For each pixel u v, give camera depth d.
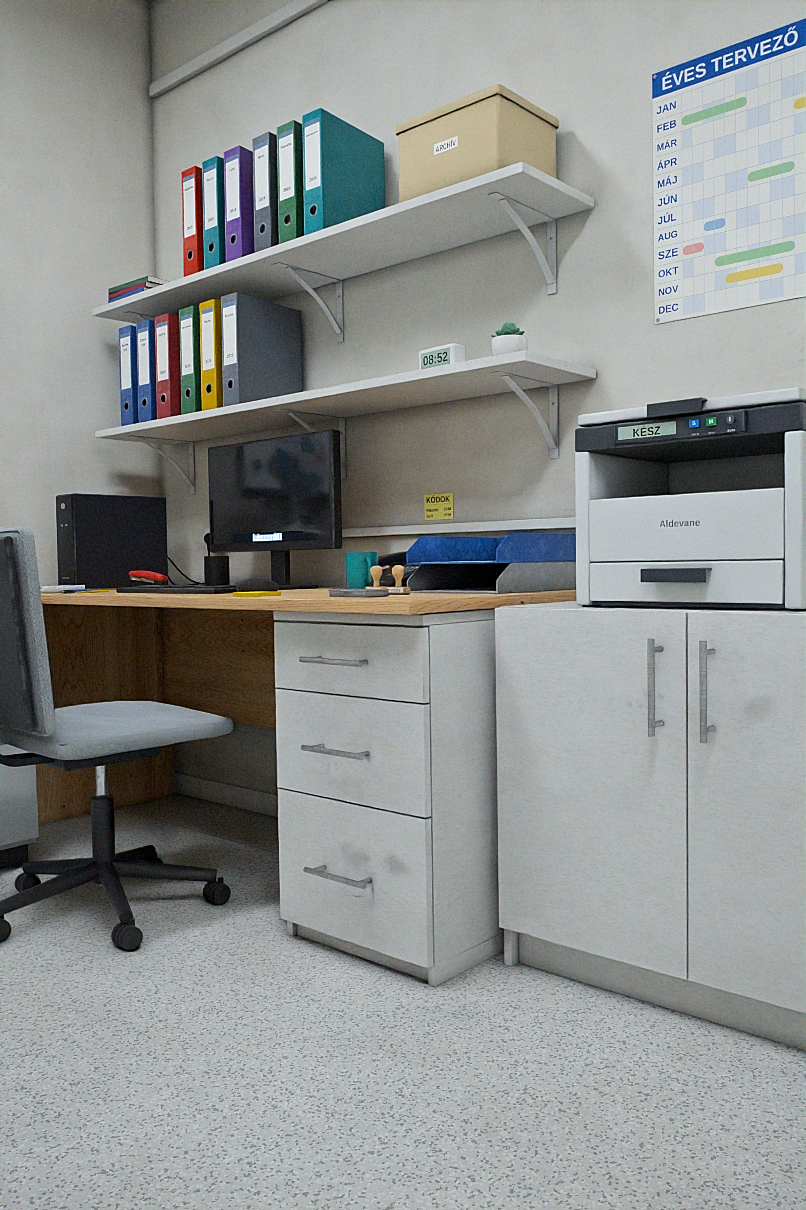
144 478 3.443
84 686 3.195
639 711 1.716
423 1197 1.238
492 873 1.992
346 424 2.869
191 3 3.271
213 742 3.352
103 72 3.294
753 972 1.597
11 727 2.029
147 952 2.048
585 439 1.809
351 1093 1.488
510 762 1.905
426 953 1.843
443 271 2.607
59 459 3.198
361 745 1.934
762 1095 1.459
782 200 2.009
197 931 2.162
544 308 2.403
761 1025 1.638
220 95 3.189
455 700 1.892
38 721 1.986
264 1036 1.673
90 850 2.796
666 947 1.699
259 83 3.061
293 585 2.732
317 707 2.014
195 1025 1.717
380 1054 1.605
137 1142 1.367
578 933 1.817
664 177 2.178
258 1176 1.287
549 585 2.213
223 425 2.984
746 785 1.593
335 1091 1.494
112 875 2.219
